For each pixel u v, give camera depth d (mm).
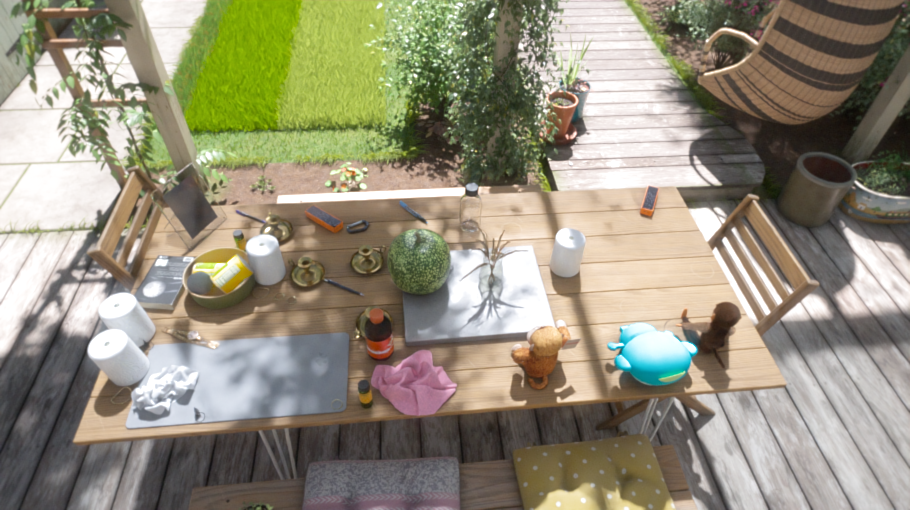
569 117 3402
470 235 2014
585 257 1958
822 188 3030
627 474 1686
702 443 2295
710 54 4639
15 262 2837
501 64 2836
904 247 3129
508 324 1717
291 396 1550
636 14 5126
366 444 2244
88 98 2531
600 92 3951
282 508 1633
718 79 3301
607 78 4089
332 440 2250
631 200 2177
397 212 2085
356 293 1808
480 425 2316
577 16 4797
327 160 3477
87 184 3262
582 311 1794
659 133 3624
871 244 3138
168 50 4376
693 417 2374
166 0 4993
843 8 2680
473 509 1651
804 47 2859
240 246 1867
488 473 1724
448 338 1676
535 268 1880
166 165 3380
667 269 1932
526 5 2699
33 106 3787
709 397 2442
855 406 2434
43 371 2420
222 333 1690
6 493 2070
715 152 3501
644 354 1535
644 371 1524
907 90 3217
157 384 1508
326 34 4475
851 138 3560
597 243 2008
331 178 3379
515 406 1558
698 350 1705
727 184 3286
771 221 3241
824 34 2780
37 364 2441
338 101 3821
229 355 1634
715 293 1865
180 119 2924
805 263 3023
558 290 1851
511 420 2335
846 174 3130
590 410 2381
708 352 1690
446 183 3382
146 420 1488
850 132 3909
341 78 4124
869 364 2586
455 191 2635
